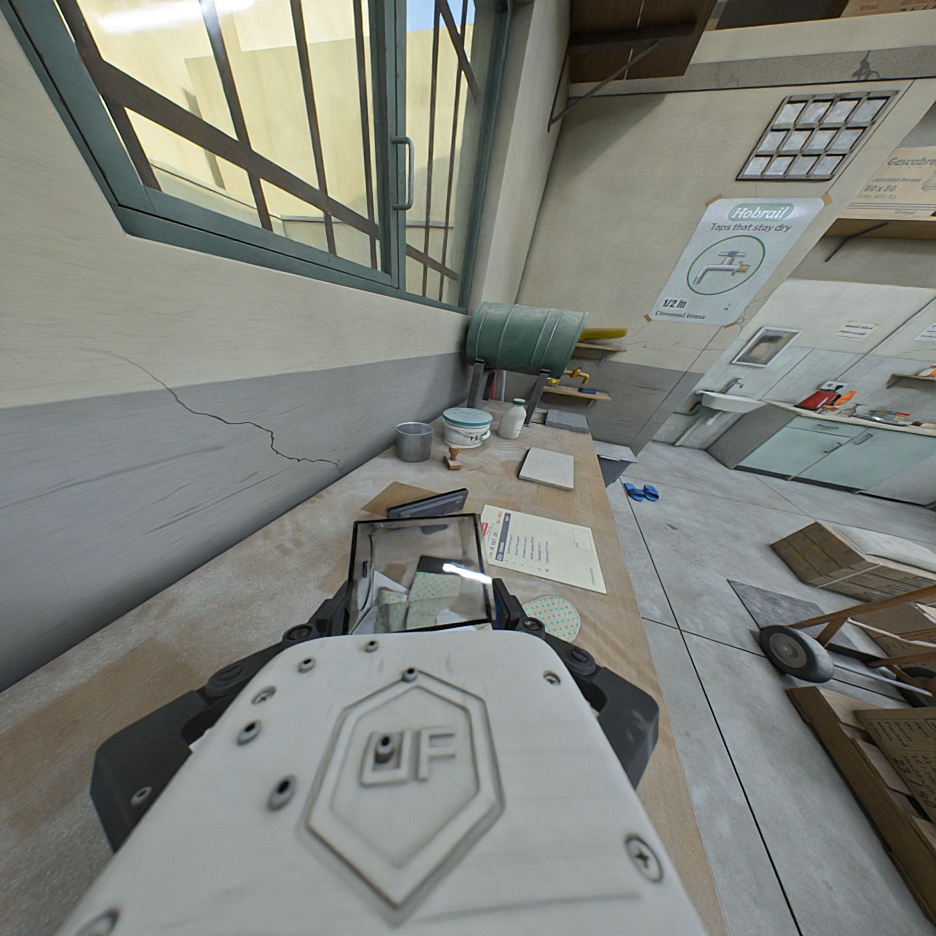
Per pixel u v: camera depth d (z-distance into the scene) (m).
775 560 1.463
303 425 0.422
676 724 0.769
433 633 0.094
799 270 1.988
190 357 0.260
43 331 0.182
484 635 0.094
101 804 0.061
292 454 0.424
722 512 1.855
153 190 0.232
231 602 0.295
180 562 0.325
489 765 0.054
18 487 0.196
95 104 0.193
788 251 1.084
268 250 0.336
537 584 0.362
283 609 0.295
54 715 0.205
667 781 0.210
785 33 0.820
